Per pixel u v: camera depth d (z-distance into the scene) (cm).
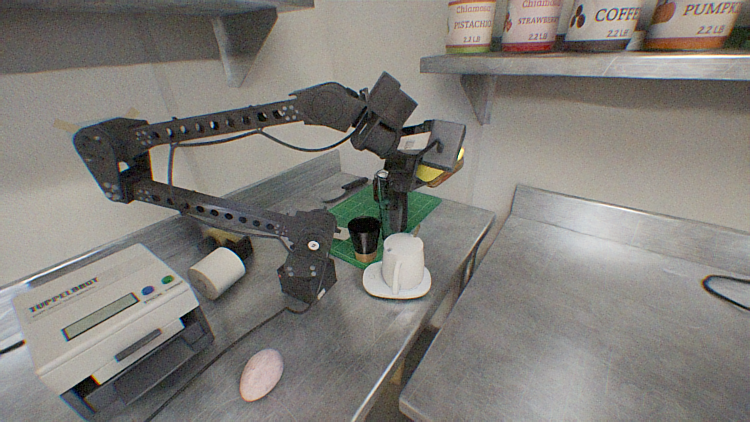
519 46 59.6
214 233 77.3
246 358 52.8
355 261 75.1
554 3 55.1
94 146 47.2
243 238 76.8
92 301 46.1
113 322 42.3
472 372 49.1
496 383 47.4
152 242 75.7
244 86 86.9
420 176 57.4
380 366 50.6
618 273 68.1
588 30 51.5
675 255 72.0
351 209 98.9
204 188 85.1
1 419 45.2
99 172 49.5
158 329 46.3
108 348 41.7
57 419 45.0
